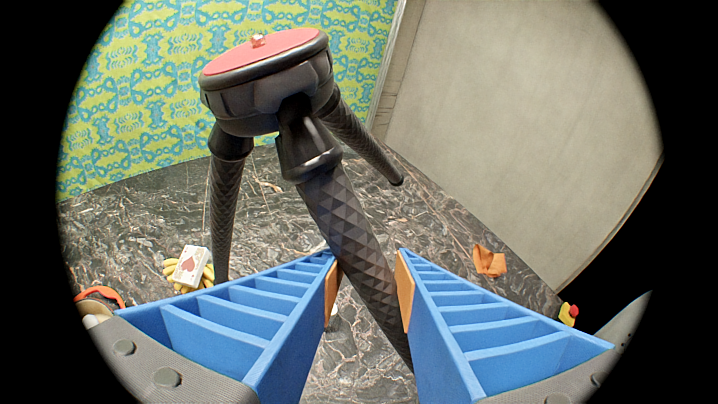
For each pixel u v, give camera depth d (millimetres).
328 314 78
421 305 61
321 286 70
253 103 67
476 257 685
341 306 491
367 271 97
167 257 442
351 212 90
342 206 88
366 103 1122
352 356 404
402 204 823
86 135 373
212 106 69
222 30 536
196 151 740
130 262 382
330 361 387
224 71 60
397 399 341
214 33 526
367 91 1076
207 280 407
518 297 591
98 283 292
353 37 839
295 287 64
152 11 336
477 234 787
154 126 569
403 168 1018
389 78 1232
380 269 100
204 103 80
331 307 85
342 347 416
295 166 79
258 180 748
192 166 717
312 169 79
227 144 96
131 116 484
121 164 533
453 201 913
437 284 73
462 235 766
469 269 652
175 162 700
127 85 418
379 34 893
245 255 527
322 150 80
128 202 506
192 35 481
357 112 1126
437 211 838
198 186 654
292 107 77
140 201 528
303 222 658
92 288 245
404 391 357
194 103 631
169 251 456
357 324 465
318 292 65
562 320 488
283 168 82
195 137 706
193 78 576
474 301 62
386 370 391
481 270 650
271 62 60
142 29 350
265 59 60
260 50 68
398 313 109
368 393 345
